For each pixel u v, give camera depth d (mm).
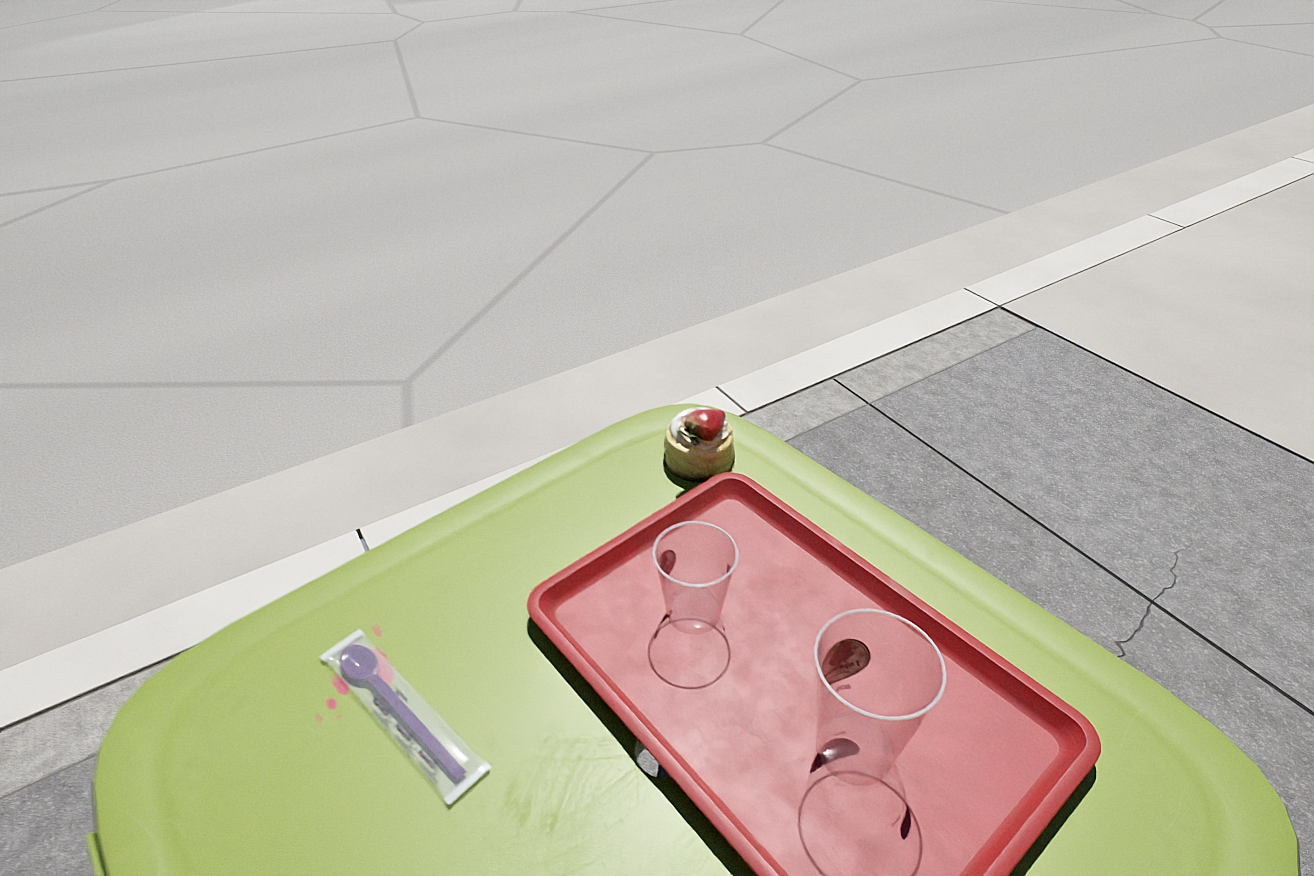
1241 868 526
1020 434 1977
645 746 575
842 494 805
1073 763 560
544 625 660
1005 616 685
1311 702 1395
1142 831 543
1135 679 634
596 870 528
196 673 654
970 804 555
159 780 585
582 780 576
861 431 1998
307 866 535
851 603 693
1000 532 1718
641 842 542
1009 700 617
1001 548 1682
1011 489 1823
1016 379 2161
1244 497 1791
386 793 572
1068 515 1755
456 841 545
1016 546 1686
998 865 508
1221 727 1360
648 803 562
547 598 691
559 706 623
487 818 556
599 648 661
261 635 683
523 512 793
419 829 551
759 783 569
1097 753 566
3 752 1367
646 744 576
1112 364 2208
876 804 556
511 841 544
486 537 767
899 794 561
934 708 613
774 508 768
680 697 624
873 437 1978
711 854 535
